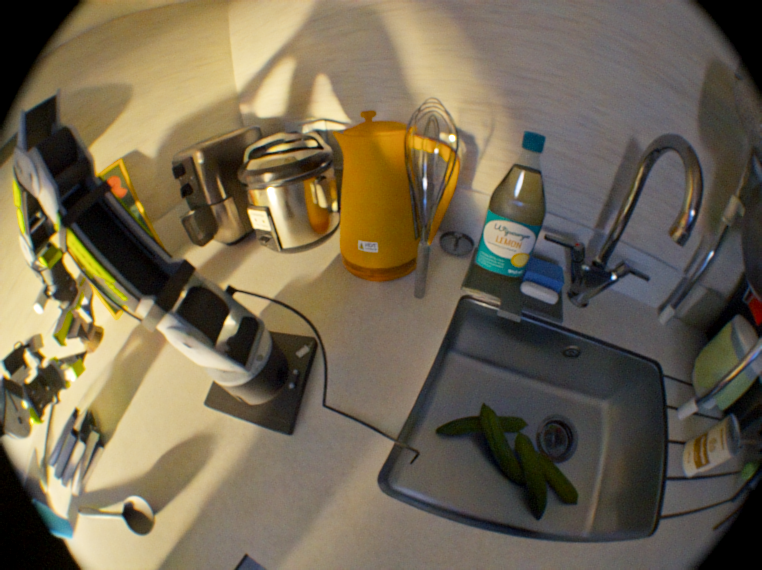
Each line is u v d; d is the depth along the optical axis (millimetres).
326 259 495
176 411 254
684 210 120
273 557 142
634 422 286
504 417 412
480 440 408
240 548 140
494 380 499
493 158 408
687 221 119
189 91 392
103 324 352
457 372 520
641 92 176
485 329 458
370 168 323
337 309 401
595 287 352
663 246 302
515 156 384
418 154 472
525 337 421
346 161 339
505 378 499
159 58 255
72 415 135
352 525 183
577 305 388
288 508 191
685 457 128
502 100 327
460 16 246
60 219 75
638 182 220
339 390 303
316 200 441
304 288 437
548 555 127
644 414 267
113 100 211
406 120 432
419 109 231
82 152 85
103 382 251
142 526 103
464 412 453
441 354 468
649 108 184
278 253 515
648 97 173
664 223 278
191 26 266
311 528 176
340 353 343
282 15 323
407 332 368
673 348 288
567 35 189
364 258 410
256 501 190
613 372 357
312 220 458
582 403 428
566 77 243
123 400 241
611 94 216
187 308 192
